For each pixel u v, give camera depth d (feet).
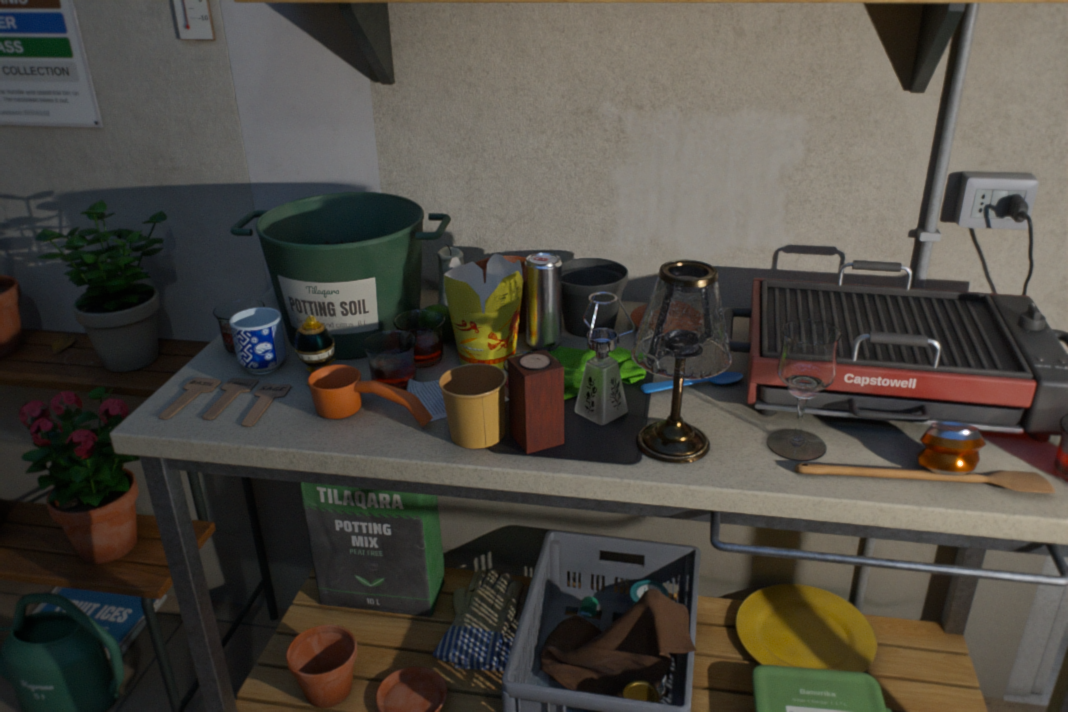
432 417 4.066
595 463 3.820
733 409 4.186
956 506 3.510
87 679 6.052
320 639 5.457
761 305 4.535
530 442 3.862
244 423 4.145
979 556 5.437
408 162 5.202
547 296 4.599
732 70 4.647
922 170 4.698
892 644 5.677
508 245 5.322
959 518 3.498
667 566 5.770
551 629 5.785
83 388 5.518
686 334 3.519
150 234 5.434
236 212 5.557
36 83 5.386
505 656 5.613
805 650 5.605
